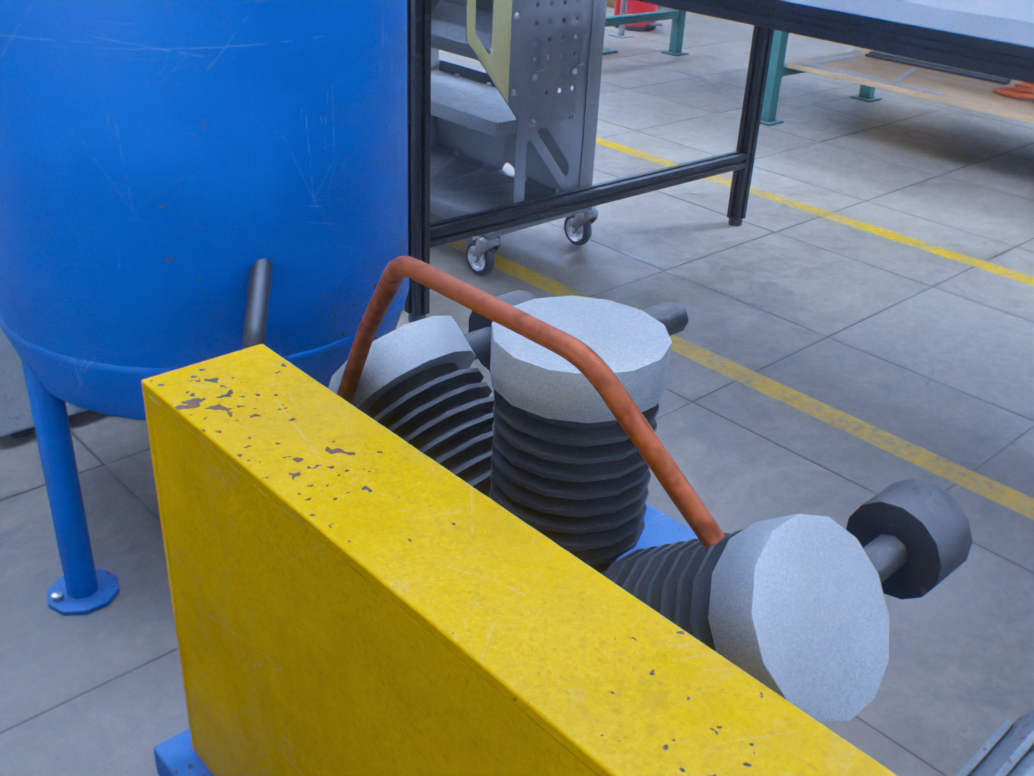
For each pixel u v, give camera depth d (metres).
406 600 0.681
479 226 2.415
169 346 1.225
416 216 2.266
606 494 0.899
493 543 0.739
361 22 1.191
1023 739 0.869
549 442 0.895
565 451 0.884
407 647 0.696
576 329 0.906
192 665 1.041
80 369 1.252
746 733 0.596
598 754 0.576
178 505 0.939
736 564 0.783
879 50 1.366
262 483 0.791
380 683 0.741
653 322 0.927
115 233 1.159
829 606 0.799
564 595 0.693
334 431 0.860
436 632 0.661
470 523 0.758
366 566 0.709
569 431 0.878
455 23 2.958
